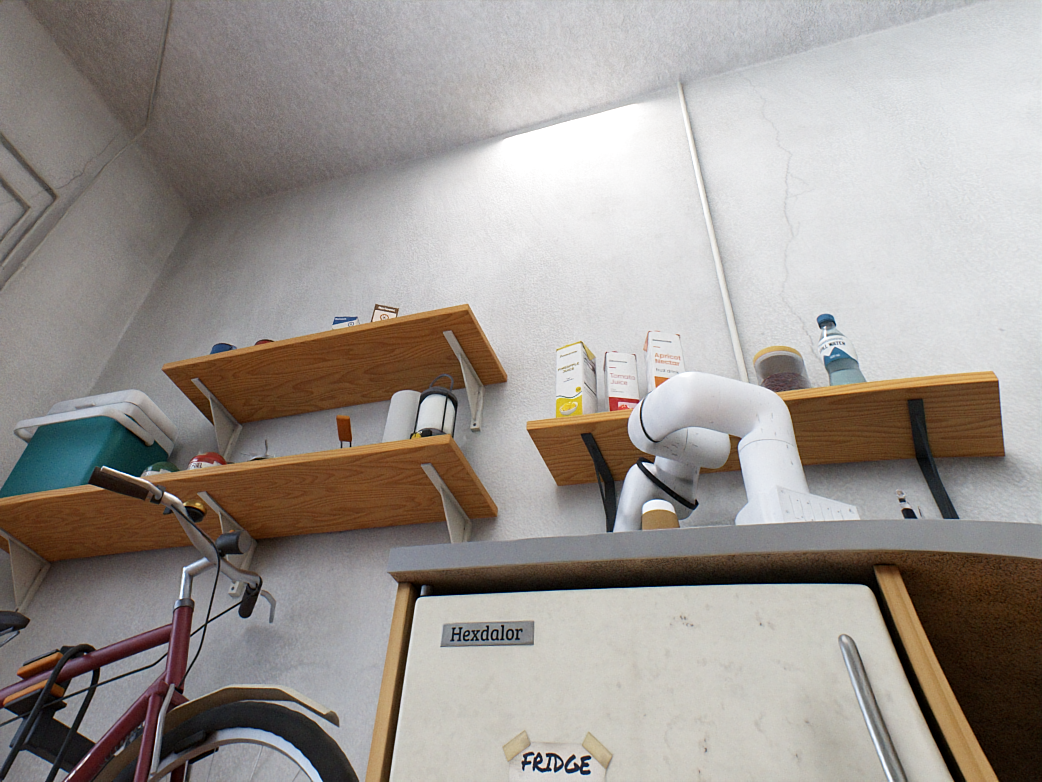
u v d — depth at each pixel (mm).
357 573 1767
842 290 1819
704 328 1890
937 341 1635
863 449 1478
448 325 1887
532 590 1017
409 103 2944
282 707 1243
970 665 937
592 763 814
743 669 821
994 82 2141
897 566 848
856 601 828
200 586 1928
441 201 2784
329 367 2062
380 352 1992
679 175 2361
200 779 1583
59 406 2283
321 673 1629
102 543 2077
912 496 1434
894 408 1393
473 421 1937
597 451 1606
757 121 2413
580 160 2632
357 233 2856
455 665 938
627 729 822
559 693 871
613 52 2690
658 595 904
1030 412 1475
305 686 1623
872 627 808
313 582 1800
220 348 2210
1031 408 1479
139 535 2019
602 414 1555
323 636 1690
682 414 1134
